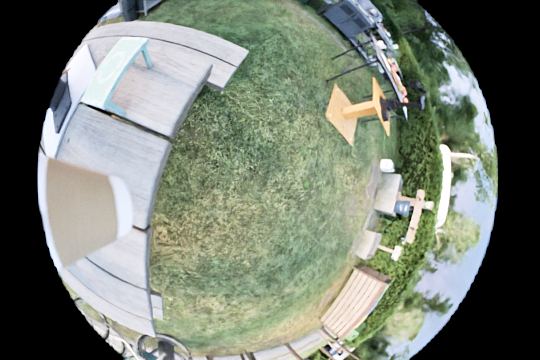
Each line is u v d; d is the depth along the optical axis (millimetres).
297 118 1132
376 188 2027
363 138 1674
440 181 1285
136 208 143
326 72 1268
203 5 549
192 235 846
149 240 170
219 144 882
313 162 1252
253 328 1179
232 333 1042
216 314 939
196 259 864
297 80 1101
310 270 1441
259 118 977
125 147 128
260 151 1001
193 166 814
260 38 887
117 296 96
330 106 1294
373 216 2117
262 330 1271
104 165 111
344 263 1844
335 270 1742
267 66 949
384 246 2039
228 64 440
